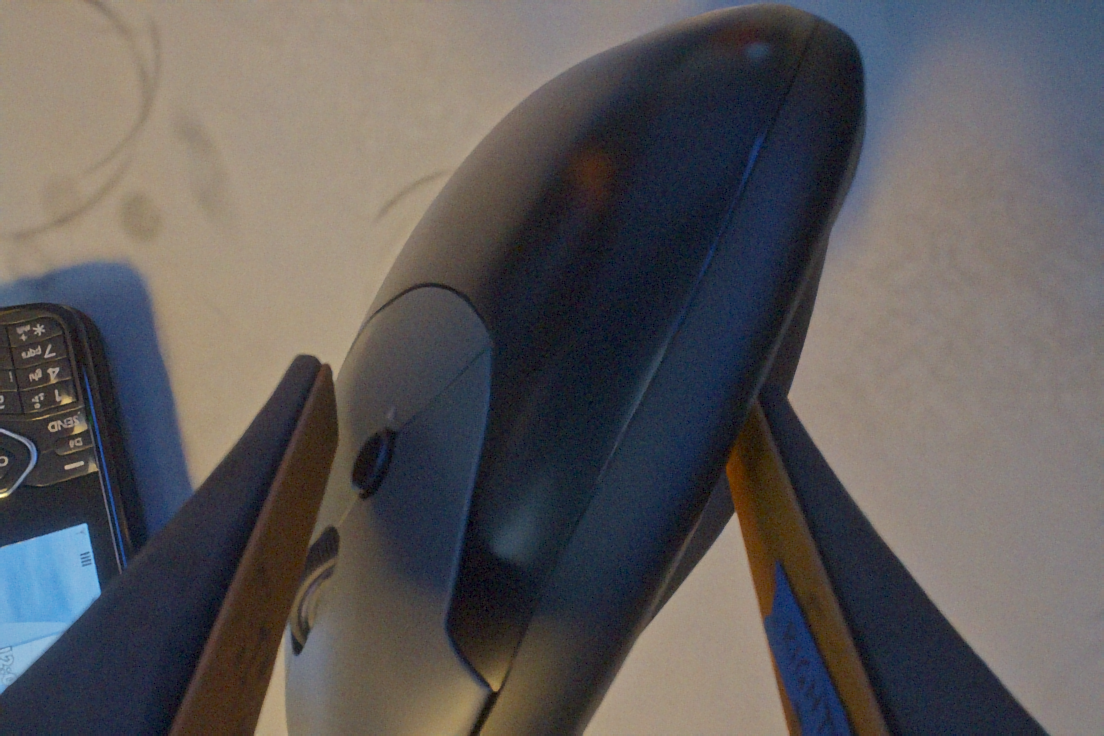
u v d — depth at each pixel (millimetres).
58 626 182
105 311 210
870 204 220
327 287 213
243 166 217
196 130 218
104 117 218
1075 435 212
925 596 68
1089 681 203
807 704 69
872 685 62
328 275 213
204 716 57
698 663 201
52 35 221
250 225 215
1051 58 229
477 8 226
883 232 219
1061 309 217
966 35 229
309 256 214
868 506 208
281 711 196
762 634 202
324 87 221
